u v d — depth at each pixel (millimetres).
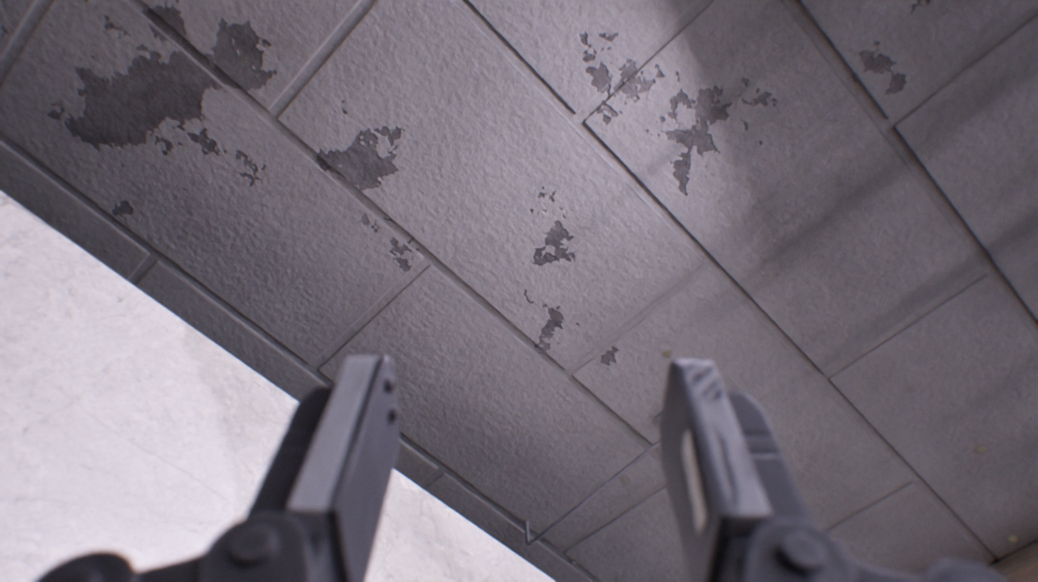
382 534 692
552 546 1026
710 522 94
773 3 665
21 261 583
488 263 804
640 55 694
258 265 812
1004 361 853
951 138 722
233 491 596
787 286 810
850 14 668
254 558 80
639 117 720
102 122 735
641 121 722
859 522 986
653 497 971
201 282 825
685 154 738
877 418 898
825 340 844
